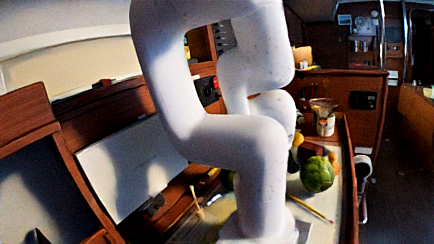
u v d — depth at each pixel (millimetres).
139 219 397
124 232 360
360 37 2405
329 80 917
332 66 2889
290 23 1445
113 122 341
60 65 366
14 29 250
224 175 477
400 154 1527
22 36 274
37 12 293
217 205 481
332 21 2555
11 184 266
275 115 293
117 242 283
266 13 201
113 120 341
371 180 1352
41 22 311
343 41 2600
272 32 216
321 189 406
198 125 249
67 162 215
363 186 973
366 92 821
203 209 474
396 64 2210
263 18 205
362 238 896
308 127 840
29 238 275
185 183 546
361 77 810
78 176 230
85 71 432
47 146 360
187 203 505
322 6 1407
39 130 169
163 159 410
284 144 211
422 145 1271
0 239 205
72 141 269
